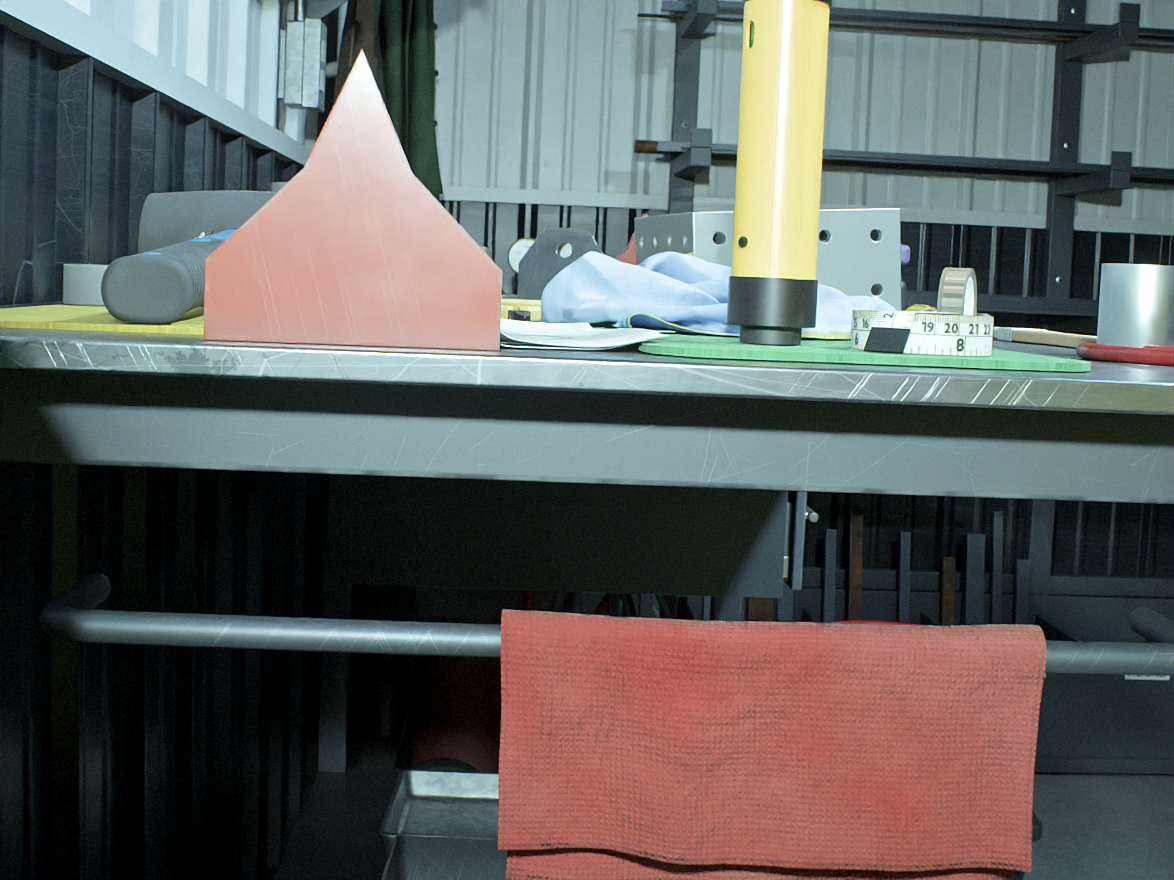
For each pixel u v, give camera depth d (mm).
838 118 3385
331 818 2135
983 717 574
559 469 639
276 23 2069
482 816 2161
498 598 2547
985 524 3484
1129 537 3502
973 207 3416
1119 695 3142
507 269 3382
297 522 2583
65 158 1174
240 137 1856
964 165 3151
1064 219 3369
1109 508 3494
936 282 3428
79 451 629
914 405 643
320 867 1956
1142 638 3450
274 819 2397
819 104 678
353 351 581
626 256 1935
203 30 1619
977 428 645
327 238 601
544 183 3368
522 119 3353
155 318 655
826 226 1173
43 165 1141
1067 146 3350
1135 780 3135
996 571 3410
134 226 1405
